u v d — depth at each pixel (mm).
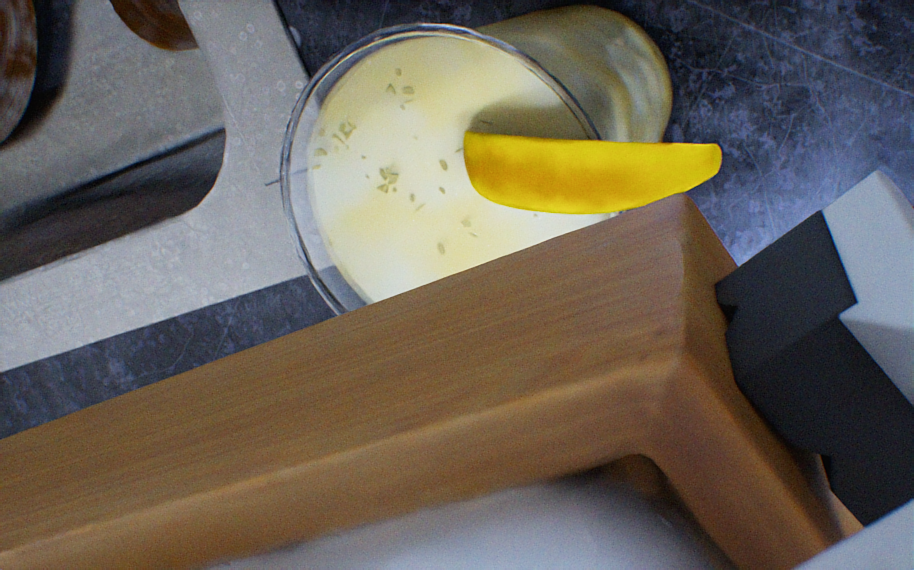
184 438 128
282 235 540
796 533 93
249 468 109
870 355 92
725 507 93
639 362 88
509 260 127
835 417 94
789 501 91
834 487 97
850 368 92
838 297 92
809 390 93
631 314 96
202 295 568
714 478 92
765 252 104
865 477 96
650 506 97
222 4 512
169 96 761
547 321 105
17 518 132
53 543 120
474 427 95
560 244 123
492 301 118
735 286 103
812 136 443
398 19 488
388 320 130
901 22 419
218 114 752
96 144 795
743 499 92
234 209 545
